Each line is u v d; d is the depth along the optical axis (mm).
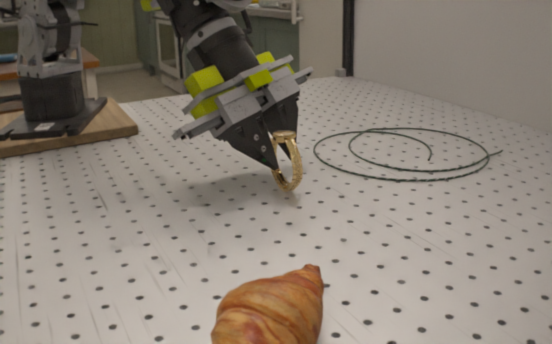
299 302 278
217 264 388
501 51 760
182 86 4764
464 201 490
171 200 504
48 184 549
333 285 358
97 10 6142
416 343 295
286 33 2842
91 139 692
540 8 678
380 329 309
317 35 2336
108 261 392
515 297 332
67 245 416
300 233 434
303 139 688
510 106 767
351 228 440
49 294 346
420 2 899
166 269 381
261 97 535
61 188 537
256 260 393
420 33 917
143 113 846
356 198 501
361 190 519
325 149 646
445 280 358
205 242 421
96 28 6210
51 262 389
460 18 822
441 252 396
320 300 303
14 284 357
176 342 301
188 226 449
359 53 1099
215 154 635
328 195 509
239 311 278
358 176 556
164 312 330
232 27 508
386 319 319
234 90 495
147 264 388
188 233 437
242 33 518
